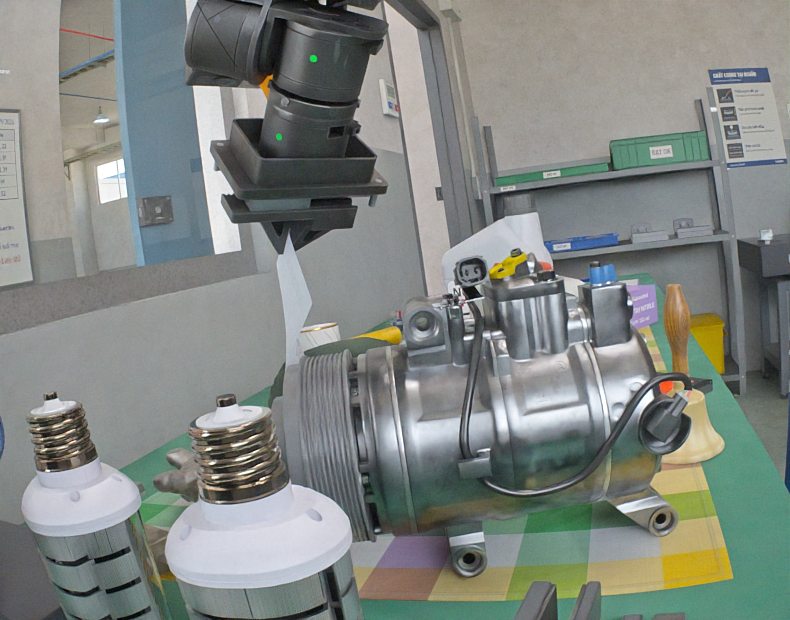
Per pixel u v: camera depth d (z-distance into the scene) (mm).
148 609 311
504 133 3870
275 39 391
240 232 1277
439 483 409
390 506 413
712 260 3624
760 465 521
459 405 415
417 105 4141
